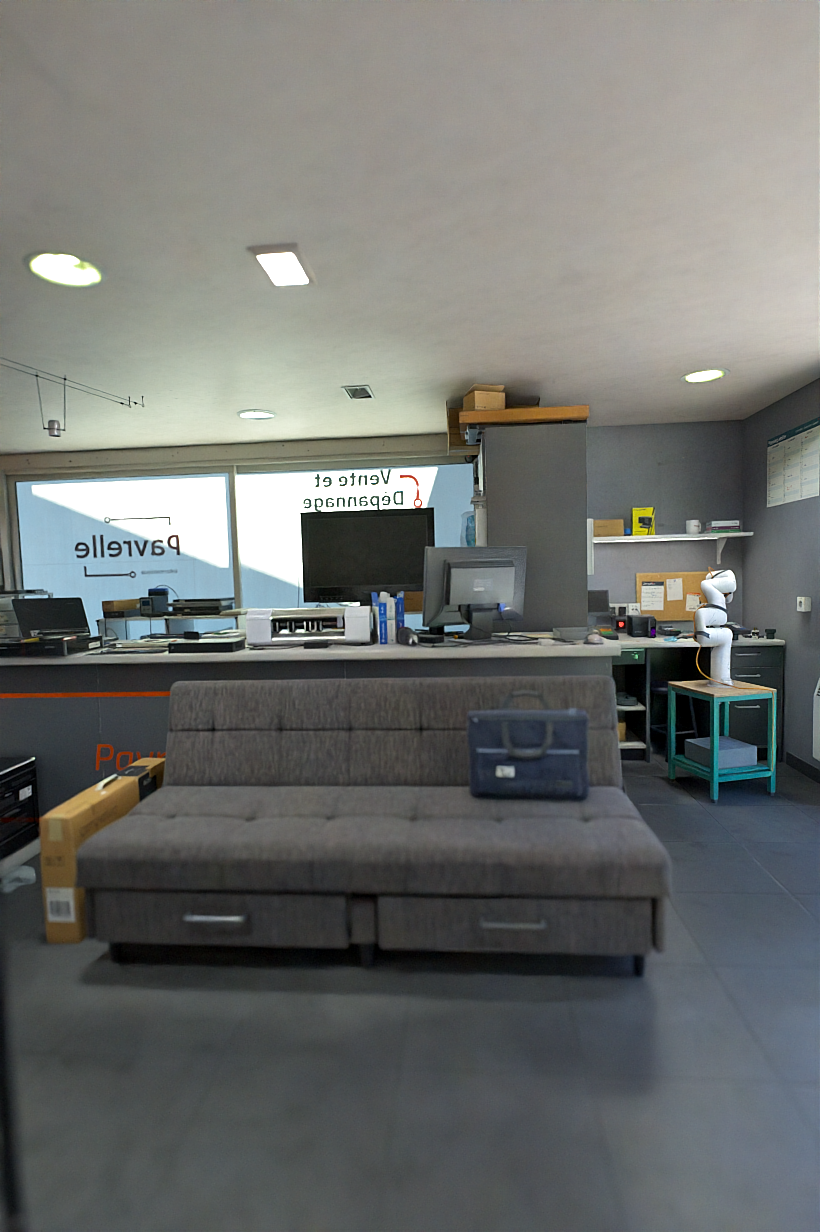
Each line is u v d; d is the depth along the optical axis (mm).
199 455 4690
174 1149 1362
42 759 2882
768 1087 1479
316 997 1840
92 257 1940
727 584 3460
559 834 1916
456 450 3784
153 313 2359
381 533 4381
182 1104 1478
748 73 1286
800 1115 1402
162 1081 1547
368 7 1112
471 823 2032
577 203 1726
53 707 2859
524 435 3197
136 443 4574
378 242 1900
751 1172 1274
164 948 2106
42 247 1874
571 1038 1651
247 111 1351
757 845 2752
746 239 1943
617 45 1208
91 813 2229
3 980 987
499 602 2840
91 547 4864
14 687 2869
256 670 2765
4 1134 994
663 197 1709
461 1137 1371
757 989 1821
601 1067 1552
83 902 2170
